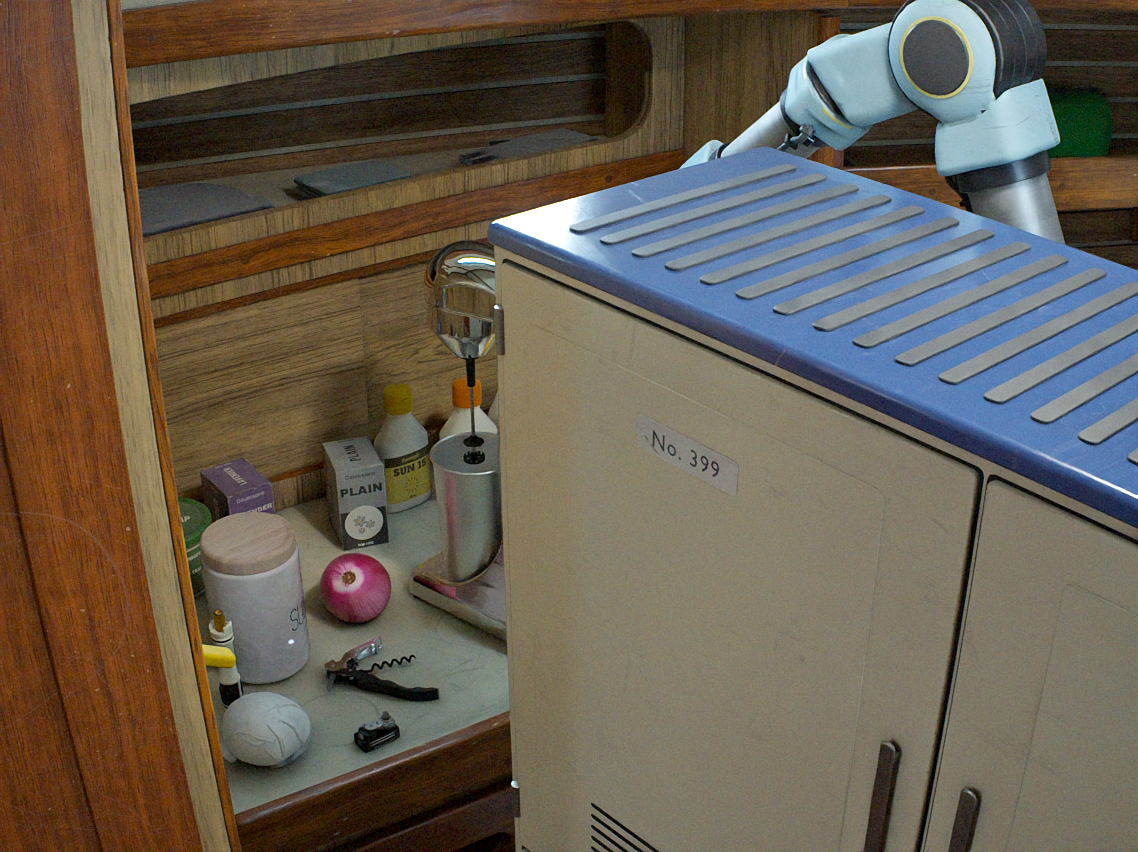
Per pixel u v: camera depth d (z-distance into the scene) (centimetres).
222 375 167.8
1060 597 67.8
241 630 144.5
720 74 181.1
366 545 171.7
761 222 93.3
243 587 142.1
